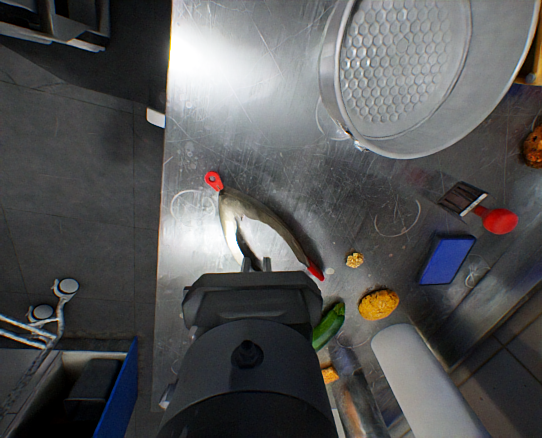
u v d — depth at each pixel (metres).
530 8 0.210
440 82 0.292
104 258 1.396
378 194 0.364
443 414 0.394
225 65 0.259
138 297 1.574
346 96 0.288
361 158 0.331
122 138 1.095
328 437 0.096
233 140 0.298
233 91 0.272
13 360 1.439
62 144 1.077
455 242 0.415
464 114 0.268
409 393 0.440
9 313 1.508
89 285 1.478
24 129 1.031
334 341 0.540
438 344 0.557
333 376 0.588
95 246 1.350
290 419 0.092
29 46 0.775
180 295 0.415
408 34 0.264
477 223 0.418
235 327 0.132
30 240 1.284
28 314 1.444
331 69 0.231
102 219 1.276
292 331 0.139
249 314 0.167
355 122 0.304
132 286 1.523
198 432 0.087
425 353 0.480
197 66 0.256
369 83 0.284
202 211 0.341
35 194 1.170
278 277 0.208
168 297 0.413
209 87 0.267
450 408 0.398
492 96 0.247
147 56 0.825
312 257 0.409
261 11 0.240
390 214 0.385
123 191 1.216
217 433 0.085
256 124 0.293
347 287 0.457
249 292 0.191
